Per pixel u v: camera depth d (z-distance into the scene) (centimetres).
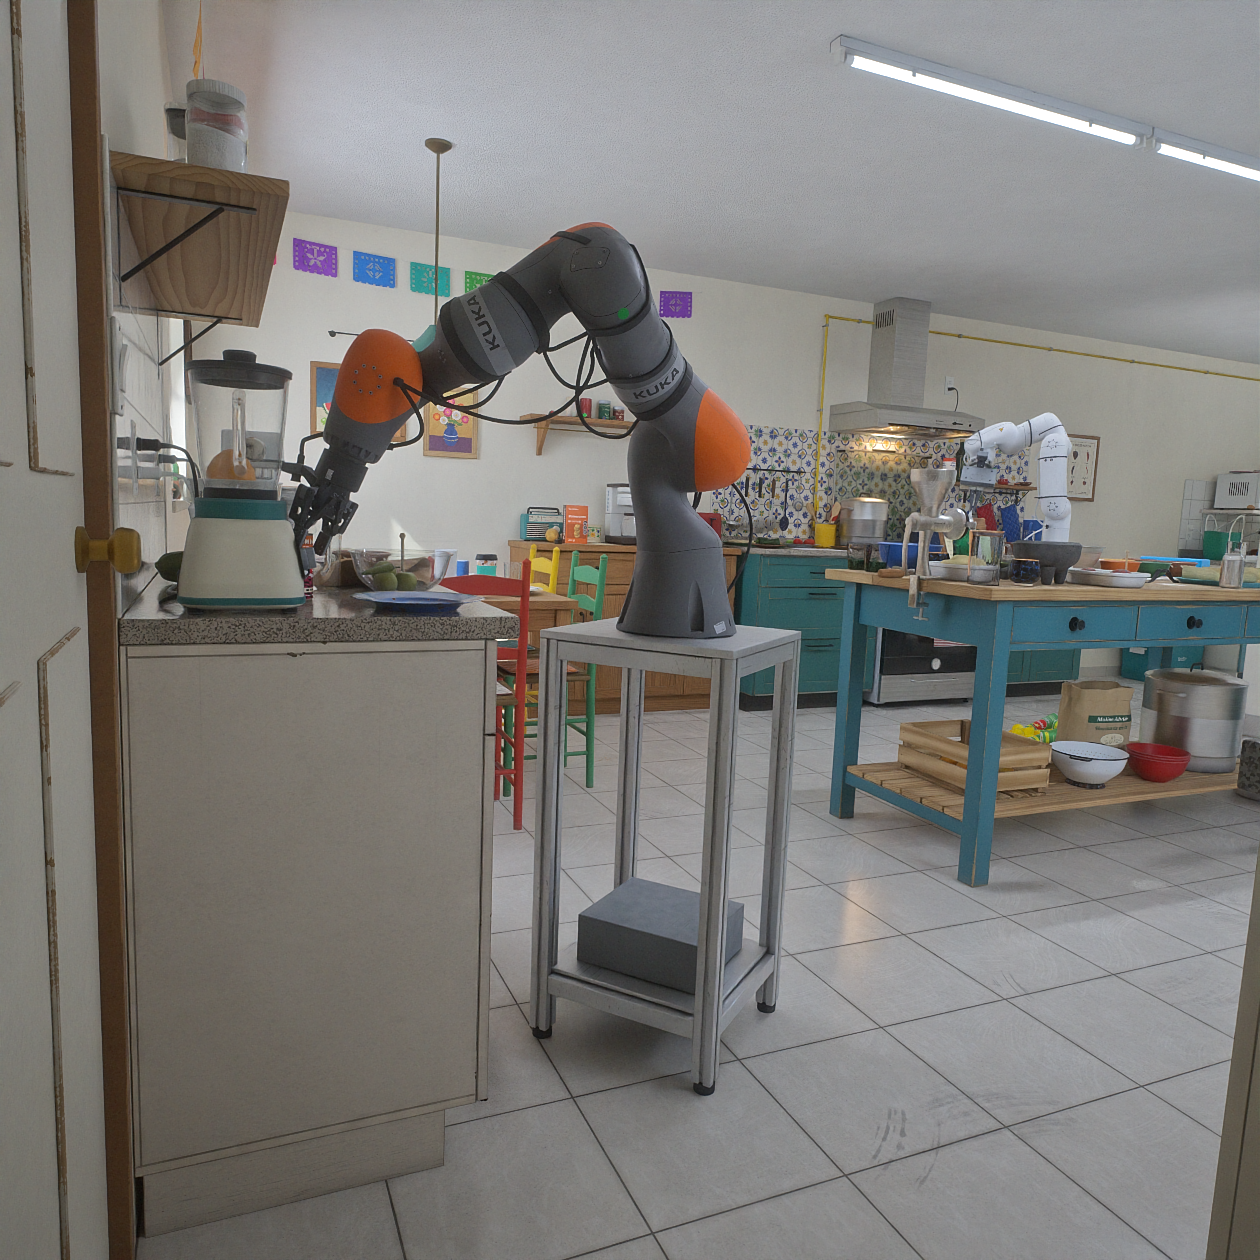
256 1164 140.2
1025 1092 179.1
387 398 146.8
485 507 500.1
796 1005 207.8
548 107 317.9
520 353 148.7
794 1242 139.5
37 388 78.6
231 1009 135.6
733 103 309.0
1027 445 319.5
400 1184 148.1
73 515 101.9
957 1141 164.0
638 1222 142.2
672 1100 172.2
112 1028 119.2
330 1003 141.3
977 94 284.9
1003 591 264.1
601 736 450.6
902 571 286.4
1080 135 322.9
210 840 131.4
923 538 288.1
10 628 70.5
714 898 168.8
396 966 144.7
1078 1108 174.8
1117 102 297.1
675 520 179.7
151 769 127.1
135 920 128.8
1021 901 271.1
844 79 289.2
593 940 190.5
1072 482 665.9
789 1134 164.0
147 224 145.0
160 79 247.4
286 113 331.6
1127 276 496.9
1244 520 696.2
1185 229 417.1
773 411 562.8
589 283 142.6
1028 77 283.1
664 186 389.6
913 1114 171.0
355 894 140.7
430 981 147.3
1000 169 356.4
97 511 111.0
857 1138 163.7
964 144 334.5
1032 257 469.4
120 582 121.7
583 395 513.8
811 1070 183.4
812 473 579.2
